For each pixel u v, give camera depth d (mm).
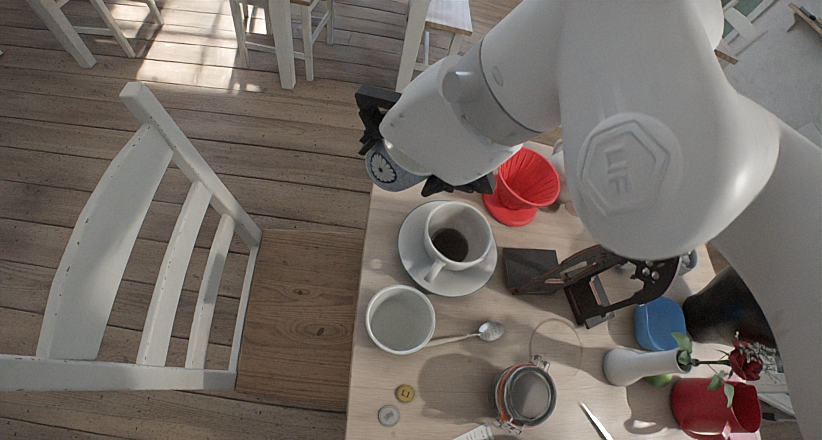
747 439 445
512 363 439
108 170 311
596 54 109
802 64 1716
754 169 85
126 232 336
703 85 84
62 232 999
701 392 417
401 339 415
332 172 1378
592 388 446
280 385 609
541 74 144
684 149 87
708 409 397
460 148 248
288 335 657
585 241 563
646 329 463
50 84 1246
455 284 457
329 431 961
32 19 1393
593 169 112
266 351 631
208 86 1444
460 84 170
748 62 2079
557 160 531
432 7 1348
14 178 1028
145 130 354
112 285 315
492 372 428
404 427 375
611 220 110
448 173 294
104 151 1174
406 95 239
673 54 89
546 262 503
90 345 281
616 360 442
